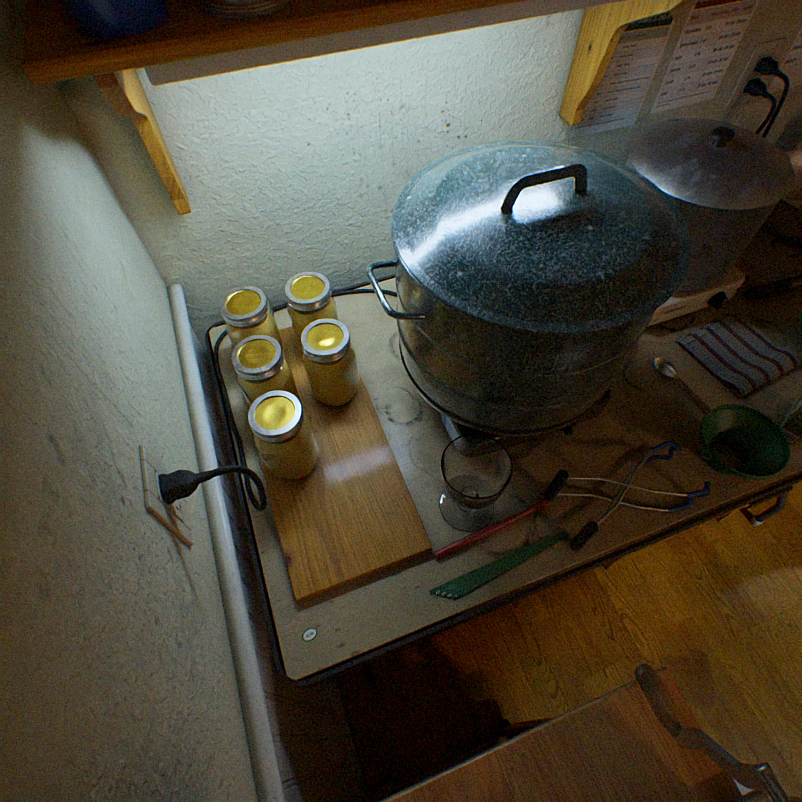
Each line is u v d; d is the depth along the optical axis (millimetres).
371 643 676
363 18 483
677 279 577
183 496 517
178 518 541
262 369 735
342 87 757
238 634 602
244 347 761
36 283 393
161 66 472
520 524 762
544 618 1494
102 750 285
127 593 377
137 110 541
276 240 924
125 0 430
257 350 758
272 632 684
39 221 437
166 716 376
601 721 626
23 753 227
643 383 901
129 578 389
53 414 353
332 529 744
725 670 1417
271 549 745
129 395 525
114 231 678
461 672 1419
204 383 951
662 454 824
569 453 826
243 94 717
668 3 656
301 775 725
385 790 1015
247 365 742
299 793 671
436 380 698
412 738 1336
